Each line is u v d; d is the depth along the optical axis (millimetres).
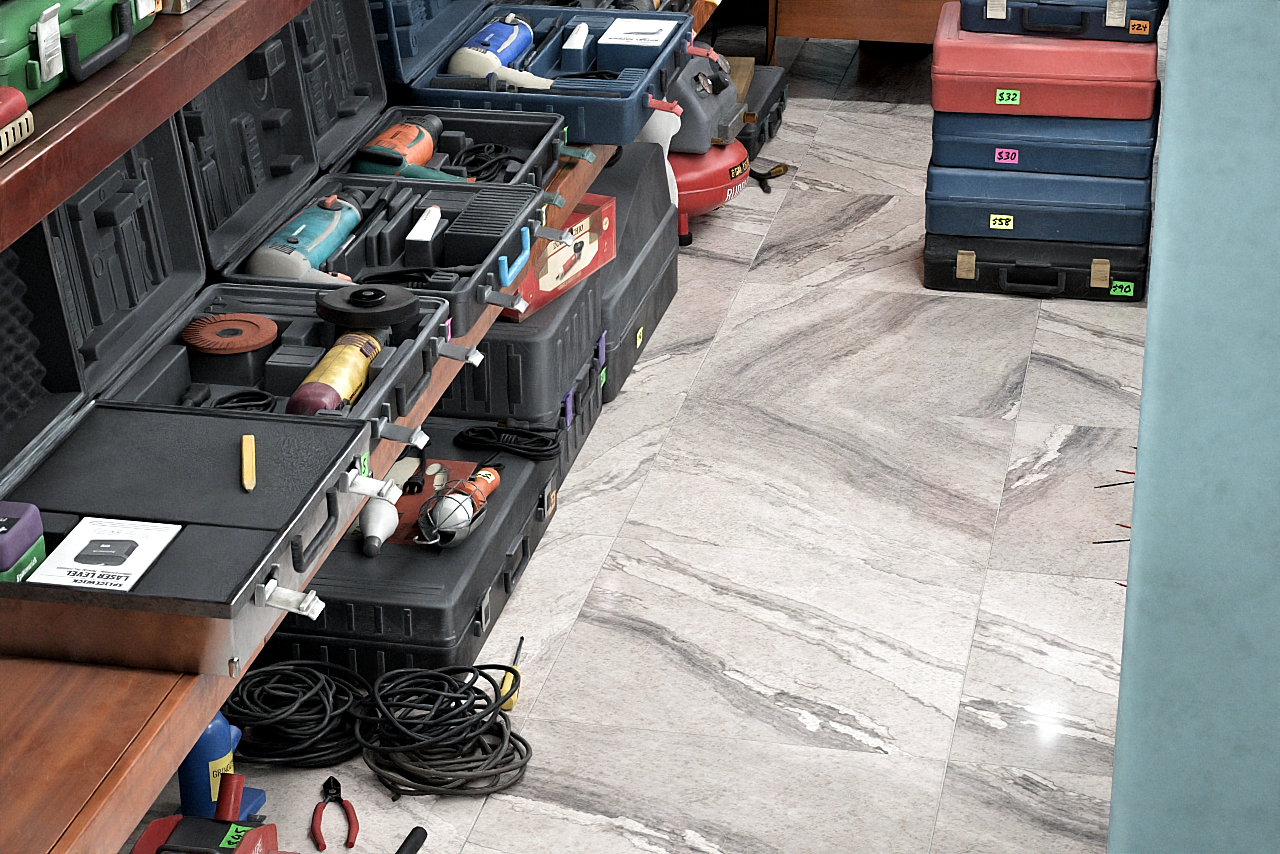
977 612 4112
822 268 5502
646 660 3978
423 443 3064
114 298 3243
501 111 4108
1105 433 4725
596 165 4191
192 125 3444
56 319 2986
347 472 2870
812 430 4748
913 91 6652
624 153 5159
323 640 3872
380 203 3700
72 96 2293
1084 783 3650
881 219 5777
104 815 2395
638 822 3568
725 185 5598
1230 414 756
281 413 2987
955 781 3657
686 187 5555
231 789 3415
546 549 4321
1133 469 4585
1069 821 3562
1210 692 792
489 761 3653
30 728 2515
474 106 4149
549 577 4230
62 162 2194
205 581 2622
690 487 4533
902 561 4273
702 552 4306
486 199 3709
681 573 4239
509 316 4408
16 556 2648
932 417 4796
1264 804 803
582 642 4031
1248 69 716
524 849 3510
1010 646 4009
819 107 6534
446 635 3832
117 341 3177
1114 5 5098
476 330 3545
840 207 5851
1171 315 749
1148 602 785
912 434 4728
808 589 4184
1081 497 4484
